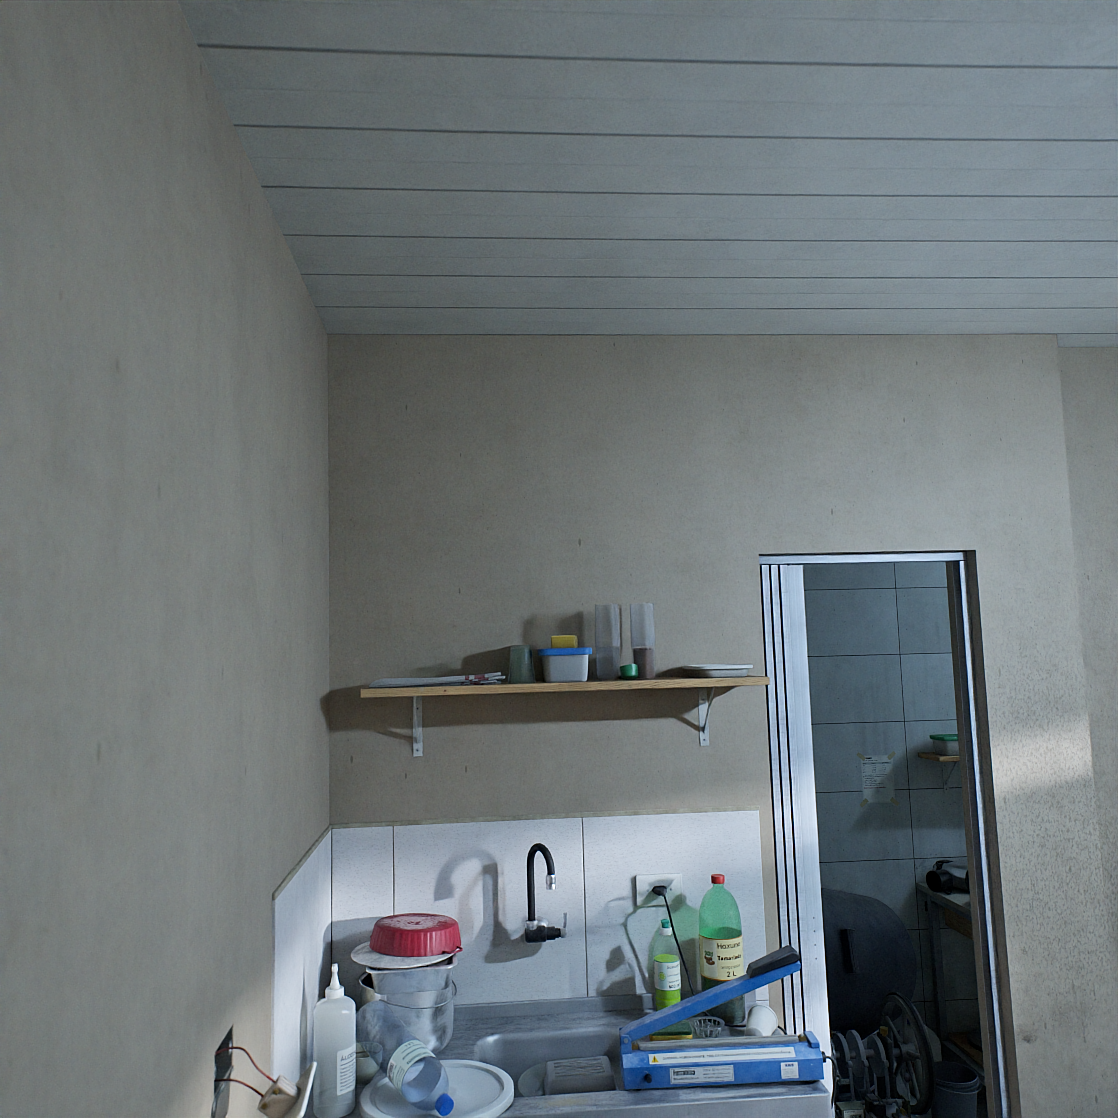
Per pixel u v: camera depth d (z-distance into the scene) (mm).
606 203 1836
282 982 1769
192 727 1242
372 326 2481
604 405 2577
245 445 1566
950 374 2672
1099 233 2050
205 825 1296
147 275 1102
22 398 787
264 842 1658
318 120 1531
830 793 4290
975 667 2641
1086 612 2762
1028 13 1328
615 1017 2376
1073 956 2537
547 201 1821
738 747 2515
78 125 918
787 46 1378
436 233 1945
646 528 2553
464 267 2119
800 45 1376
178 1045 1171
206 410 1337
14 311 778
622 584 2532
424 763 2441
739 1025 2283
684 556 2554
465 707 2464
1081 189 1848
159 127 1162
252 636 1590
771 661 2555
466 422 2539
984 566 2624
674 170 1718
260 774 1634
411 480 2511
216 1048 1341
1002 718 2585
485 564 2506
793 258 2123
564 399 2569
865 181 1783
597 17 1302
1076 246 2113
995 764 2571
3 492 752
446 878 2412
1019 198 1874
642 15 1301
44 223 837
